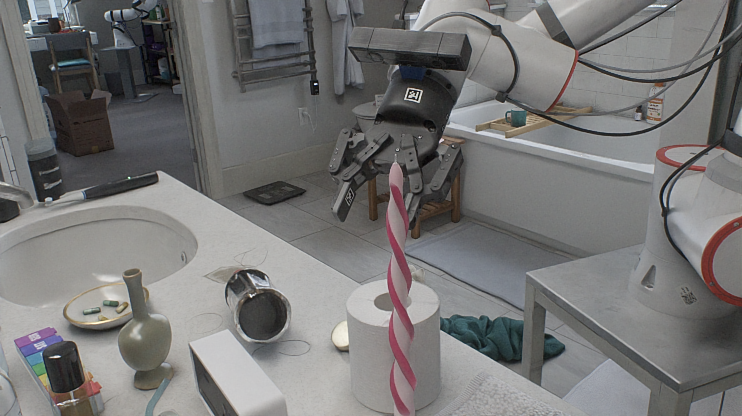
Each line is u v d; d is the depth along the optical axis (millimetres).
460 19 696
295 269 967
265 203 3731
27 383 727
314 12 4000
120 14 6666
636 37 3172
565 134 3569
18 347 753
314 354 754
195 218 1185
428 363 640
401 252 546
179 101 6864
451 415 607
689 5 2032
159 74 7977
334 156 665
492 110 3766
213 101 3722
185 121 5942
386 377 632
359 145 681
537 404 608
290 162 4164
